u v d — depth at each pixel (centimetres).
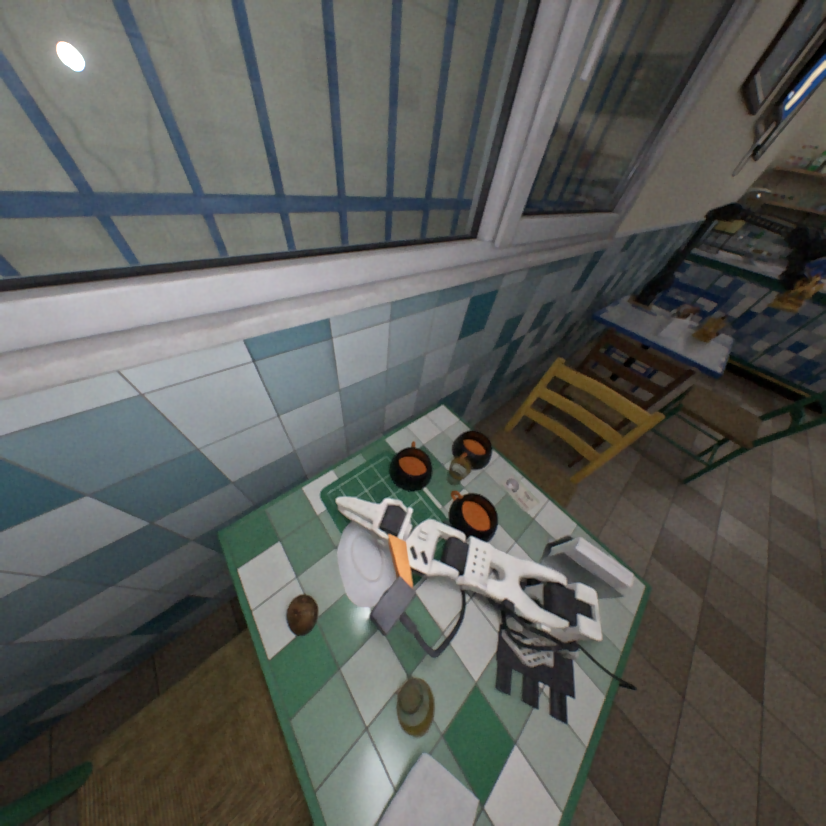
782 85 135.9
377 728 37.2
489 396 153.6
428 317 64.9
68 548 42.5
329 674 40.2
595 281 142.5
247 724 53.6
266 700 55.9
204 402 41.4
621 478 163.1
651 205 121.4
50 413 30.1
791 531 152.3
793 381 247.8
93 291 27.9
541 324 129.0
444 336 75.9
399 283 51.9
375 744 36.2
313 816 31.8
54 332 27.8
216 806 47.1
